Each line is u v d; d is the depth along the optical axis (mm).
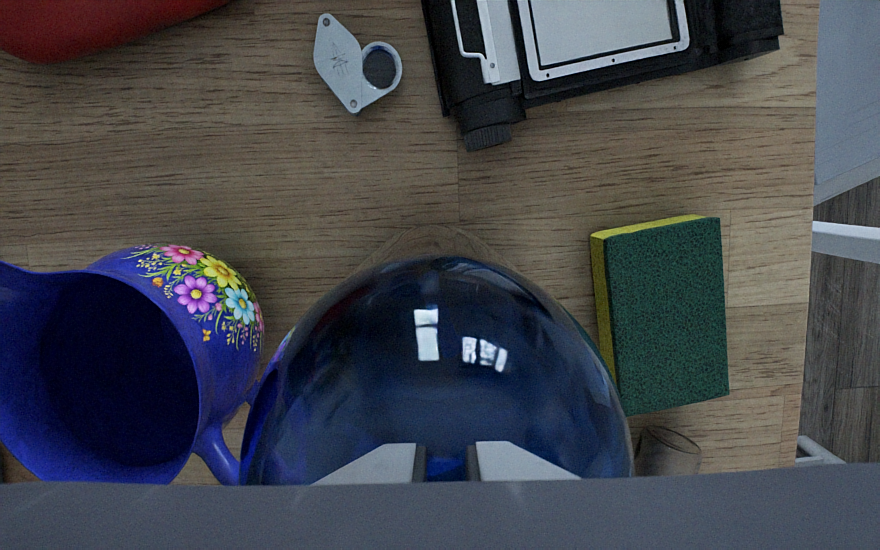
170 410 306
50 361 246
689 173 327
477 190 325
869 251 601
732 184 329
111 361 294
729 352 344
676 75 319
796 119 325
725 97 322
